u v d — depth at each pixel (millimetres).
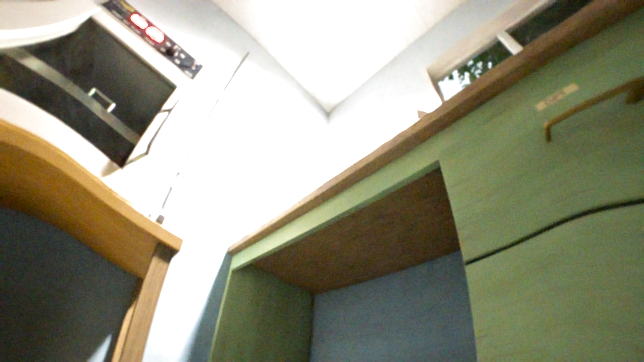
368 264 1061
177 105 619
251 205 1386
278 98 1958
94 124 525
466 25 1426
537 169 298
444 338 790
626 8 292
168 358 784
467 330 737
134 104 805
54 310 561
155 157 561
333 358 1126
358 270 1117
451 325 793
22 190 442
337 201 718
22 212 571
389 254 976
